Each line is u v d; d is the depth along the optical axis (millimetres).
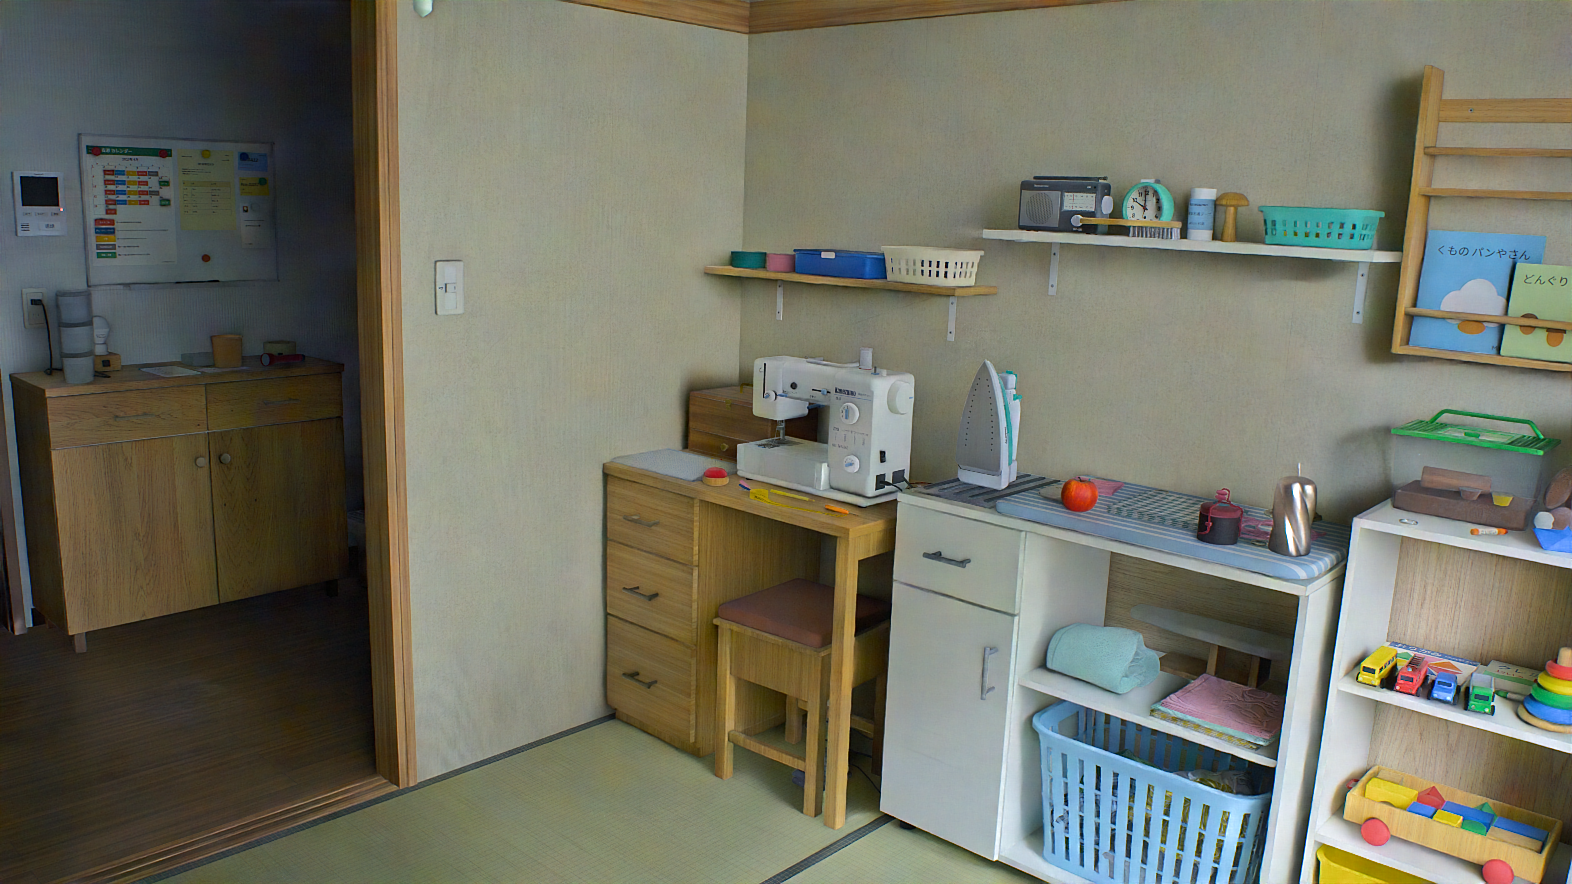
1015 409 2555
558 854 2489
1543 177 1973
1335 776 2110
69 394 3262
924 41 2791
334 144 4103
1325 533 2155
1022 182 2540
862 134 2949
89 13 3460
